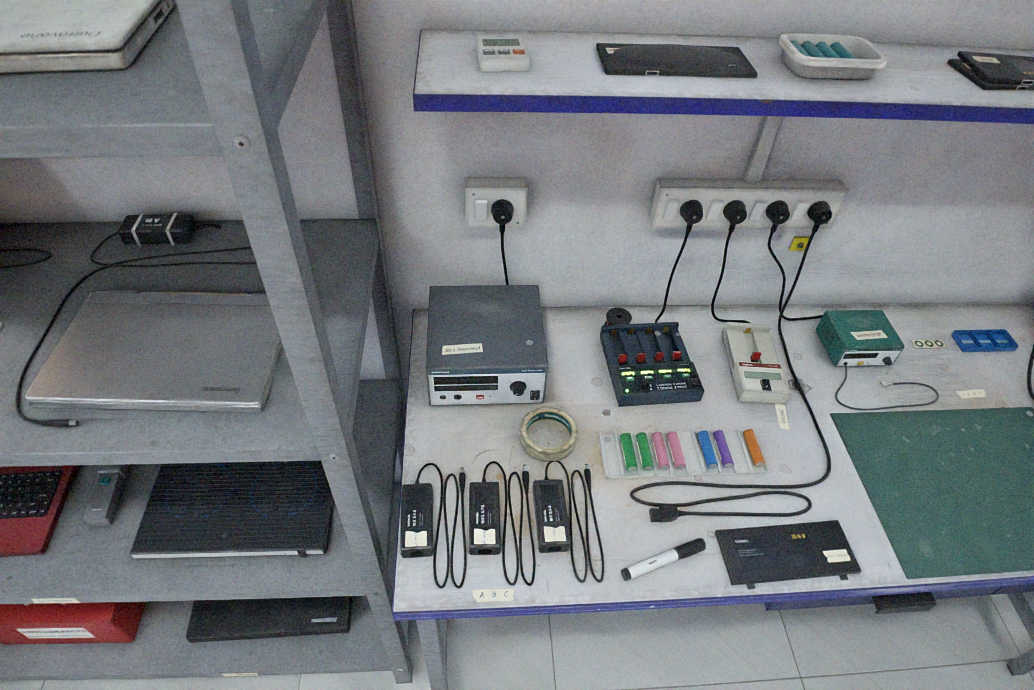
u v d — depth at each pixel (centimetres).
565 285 126.6
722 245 121.5
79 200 105.9
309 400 72.1
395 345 132.0
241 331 89.5
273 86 52.5
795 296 132.5
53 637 138.2
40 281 97.8
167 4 62.2
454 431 108.6
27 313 93.0
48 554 112.0
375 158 104.0
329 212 110.9
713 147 106.1
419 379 116.1
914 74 86.7
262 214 53.9
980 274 131.0
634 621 162.9
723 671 155.2
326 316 95.0
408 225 113.9
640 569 91.6
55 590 107.7
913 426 112.9
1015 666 154.5
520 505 99.6
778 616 164.9
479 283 124.9
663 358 118.8
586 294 128.7
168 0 62.0
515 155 105.1
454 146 103.3
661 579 92.3
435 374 105.5
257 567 112.4
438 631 106.3
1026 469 107.4
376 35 89.9
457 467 103.8
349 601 148.7
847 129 104.9
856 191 114.1
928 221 120.0
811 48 85.1
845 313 123.9
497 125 101.1
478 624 160.8
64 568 110.4
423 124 100.2
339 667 141.3
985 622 165.2
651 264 123.9
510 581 91.3
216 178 104.7
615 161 107.0
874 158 109.3
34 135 47.6
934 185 114.0
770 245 115.7
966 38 94.6
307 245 106.2
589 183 109.9
